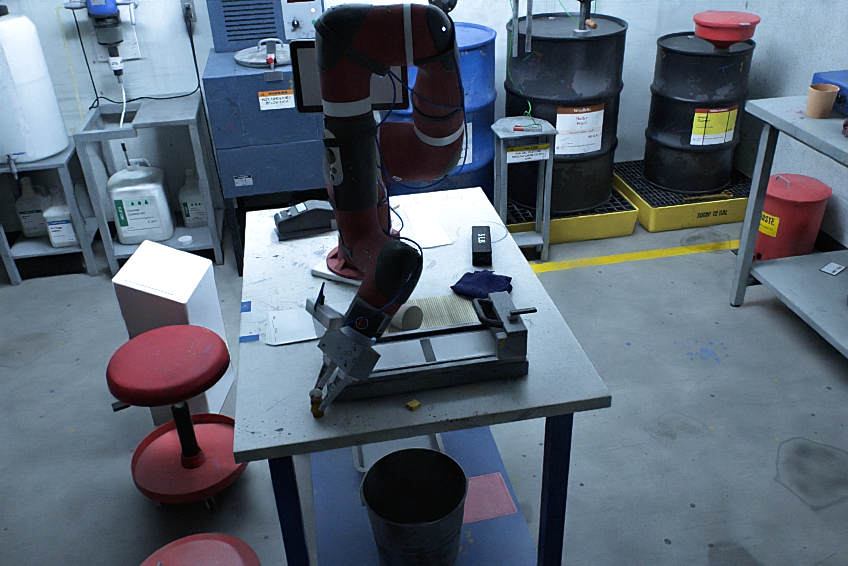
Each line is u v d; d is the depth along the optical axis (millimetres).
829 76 2782
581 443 2597
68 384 2994
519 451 2574
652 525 2280
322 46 1287
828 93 2655
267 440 1374
